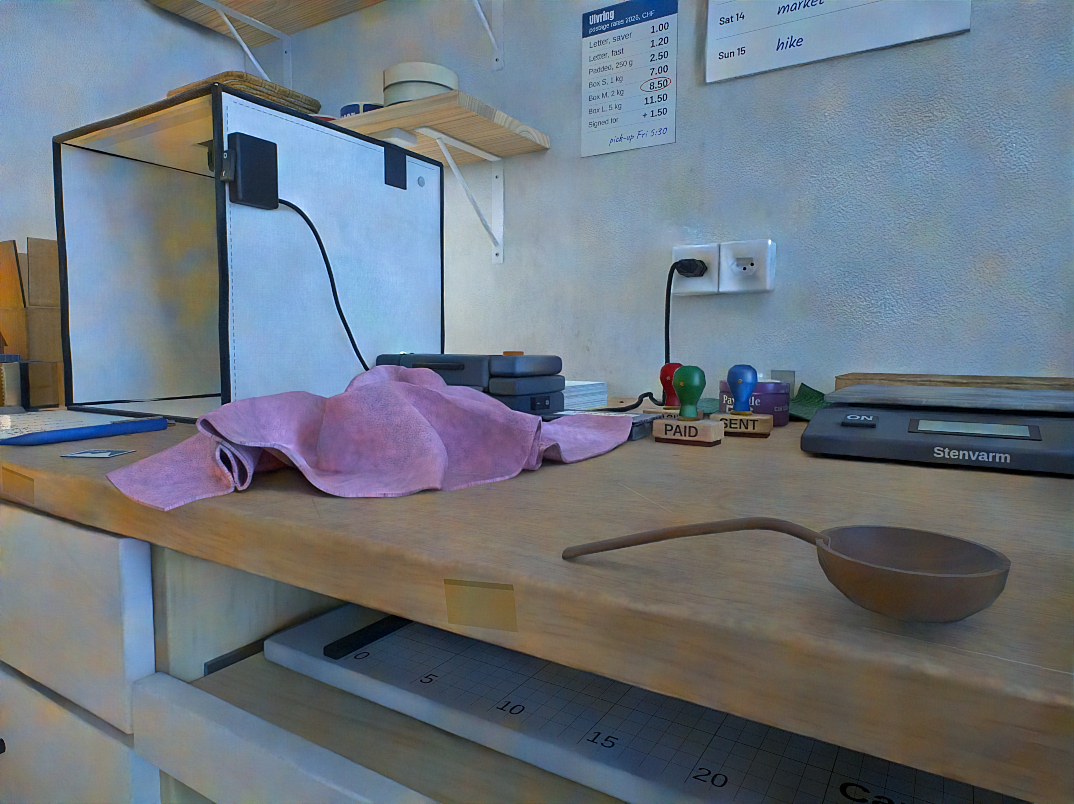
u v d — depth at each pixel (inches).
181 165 32.82
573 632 8.32
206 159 31.72
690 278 35.79
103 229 30.73
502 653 15.28
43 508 15.87
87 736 15.75
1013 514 12.07
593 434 20.30
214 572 15.82
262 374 24.86
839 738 6.74
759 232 35.02
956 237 30.48
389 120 36.06
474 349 45.31
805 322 34.11
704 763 11.30
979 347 30.28
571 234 40.87
